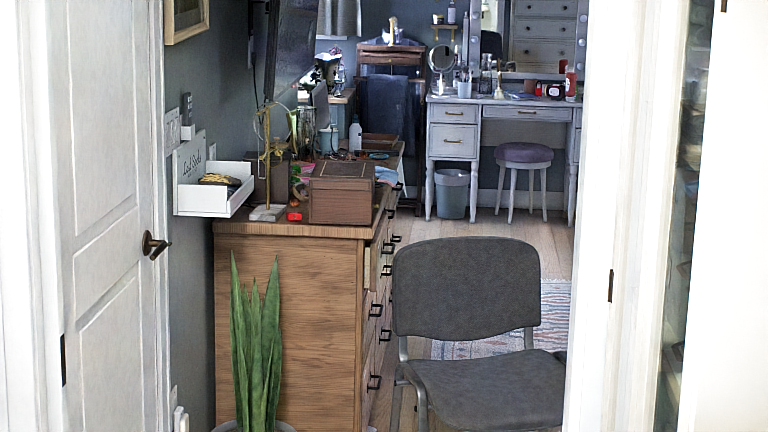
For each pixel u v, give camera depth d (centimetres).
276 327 350.9
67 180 241.6
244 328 345.1
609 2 194.2
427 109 710.6
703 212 122.7
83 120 250.6
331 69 716.6
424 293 366.7
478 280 372.3
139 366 303.3
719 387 122.5
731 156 116.9
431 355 501.4
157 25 298.9
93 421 266.0
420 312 366.5
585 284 205.7
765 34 113.9
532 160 713.3
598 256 204.4
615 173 200.8
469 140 712.6
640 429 159.6
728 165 117.1
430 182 721.7
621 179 191.2
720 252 119.2
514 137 754.8
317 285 369.7
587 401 210.7
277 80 388.0
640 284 165.3
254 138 444.6
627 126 186.5
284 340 374.9
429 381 342.2
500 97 705.7
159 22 300.5
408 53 738.1
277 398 352.2
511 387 344.7
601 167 200.7
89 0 251.2
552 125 751.1
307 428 381.4
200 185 324.8
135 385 298.8
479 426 328.6
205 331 374.8
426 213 727.3
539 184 764.4
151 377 313.0
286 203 389.1
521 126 752.8
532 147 728.2
